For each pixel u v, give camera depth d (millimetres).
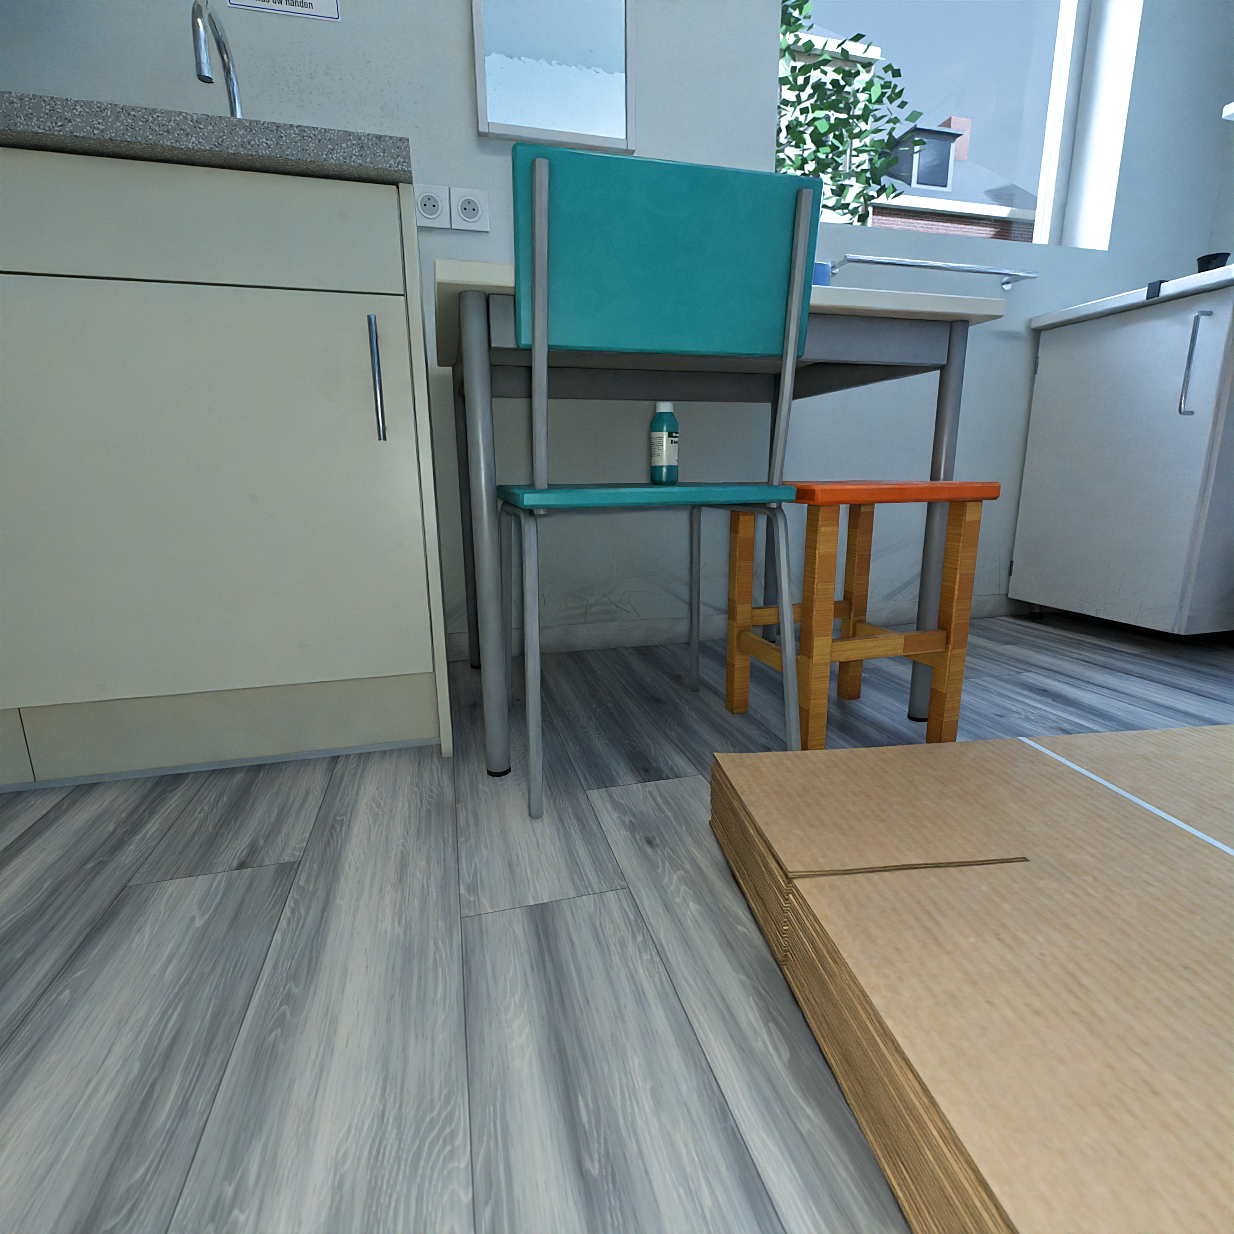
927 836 650
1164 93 1850
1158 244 1952
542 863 793
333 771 1045
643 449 1669
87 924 693
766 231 806
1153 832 657
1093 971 474
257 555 951
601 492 851
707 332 830
